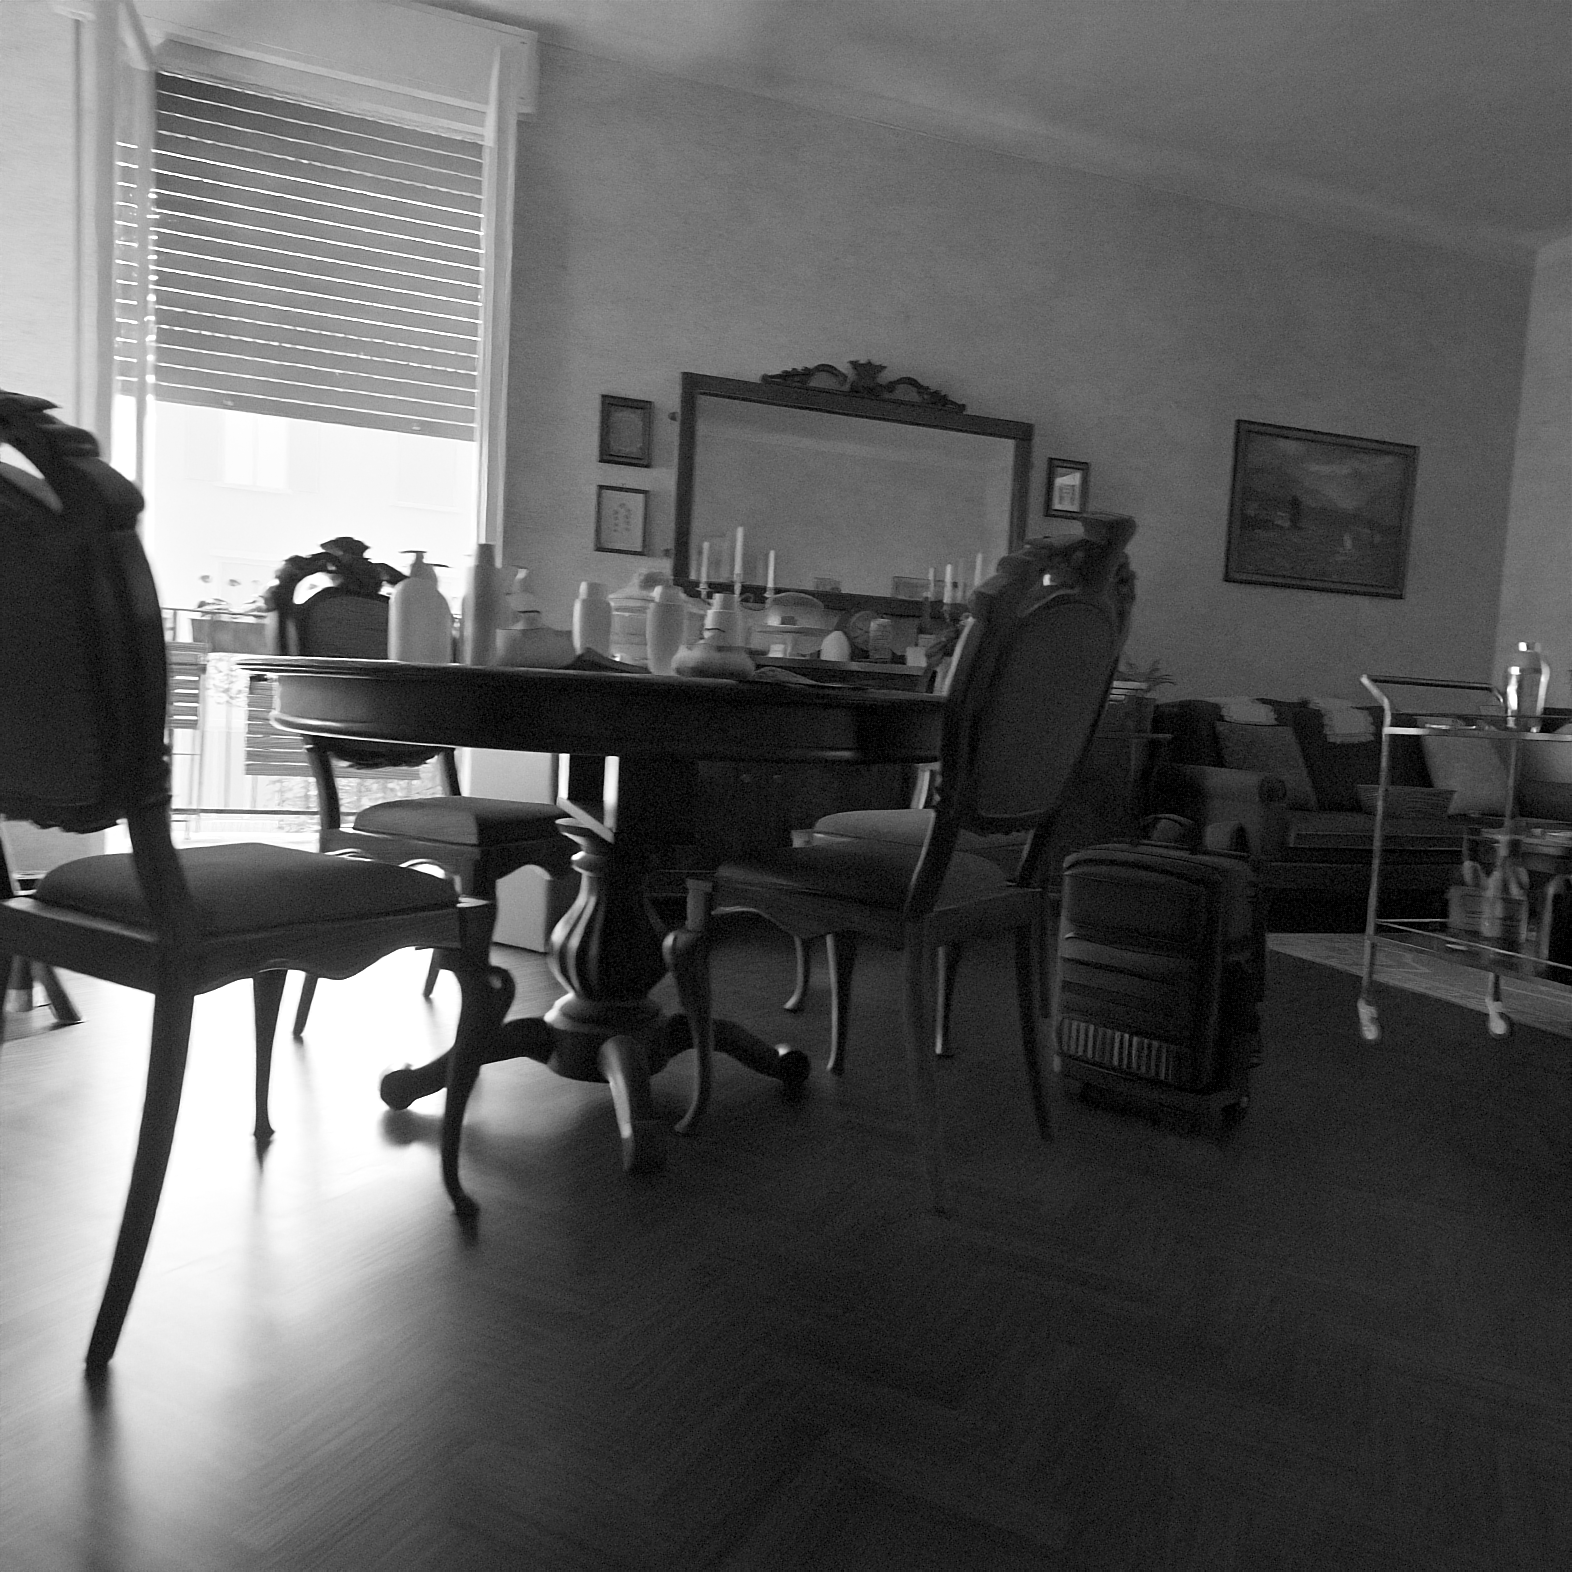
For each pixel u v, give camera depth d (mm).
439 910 1582
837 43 4173
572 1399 1251
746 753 1579
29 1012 2550
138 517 1173
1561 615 5395
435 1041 2480
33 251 3651
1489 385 5567
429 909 1581
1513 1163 2126
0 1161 1783
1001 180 4681
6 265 3631
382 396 4151
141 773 1237
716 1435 1203
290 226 4018
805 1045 2593
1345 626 5403
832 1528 1079
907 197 4558
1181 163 4876
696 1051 2021
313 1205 1679
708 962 2010
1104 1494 1149
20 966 2483
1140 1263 1638
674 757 1552
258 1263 1508
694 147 4278
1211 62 4180
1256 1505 1148
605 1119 2074
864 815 2828
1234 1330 1473
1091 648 1894
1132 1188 1899
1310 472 5267
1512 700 2603
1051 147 4722
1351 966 3827
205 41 3719
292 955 1411
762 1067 2275
